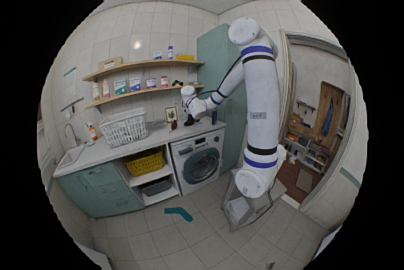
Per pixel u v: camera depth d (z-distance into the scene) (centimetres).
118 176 62.2
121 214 76.7
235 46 75.5
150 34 68.1
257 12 43.8
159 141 72.8
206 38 86.0
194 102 67.6
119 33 44.6
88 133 70.2
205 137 97.9
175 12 61.6
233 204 85.4
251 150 35.7
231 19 78.1
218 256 48.2
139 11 36.7
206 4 58.3
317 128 125.0
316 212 41.5
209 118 122.1
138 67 81.6
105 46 43.5
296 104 162.6
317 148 115.9
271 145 30.5
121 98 86.0
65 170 23.3
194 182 110.0
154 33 69.8
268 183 33.9
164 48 87.3
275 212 82.4
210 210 101.4
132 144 68.2
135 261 26.0
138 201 81.8
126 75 78.7
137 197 81.6
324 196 38.5
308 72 105.0
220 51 79.7
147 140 74.1
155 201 99.1
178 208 102.6
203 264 39.9
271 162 31.1
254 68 24.8
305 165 142.4
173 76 110.6
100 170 48.1
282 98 80.1
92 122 66.9
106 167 53.8
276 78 23.8
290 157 165.7
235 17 71.4
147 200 98.3
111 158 53.4
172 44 89.3
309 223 41.2
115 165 60.1
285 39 44.9
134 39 61.4
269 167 31.8
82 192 37.7
